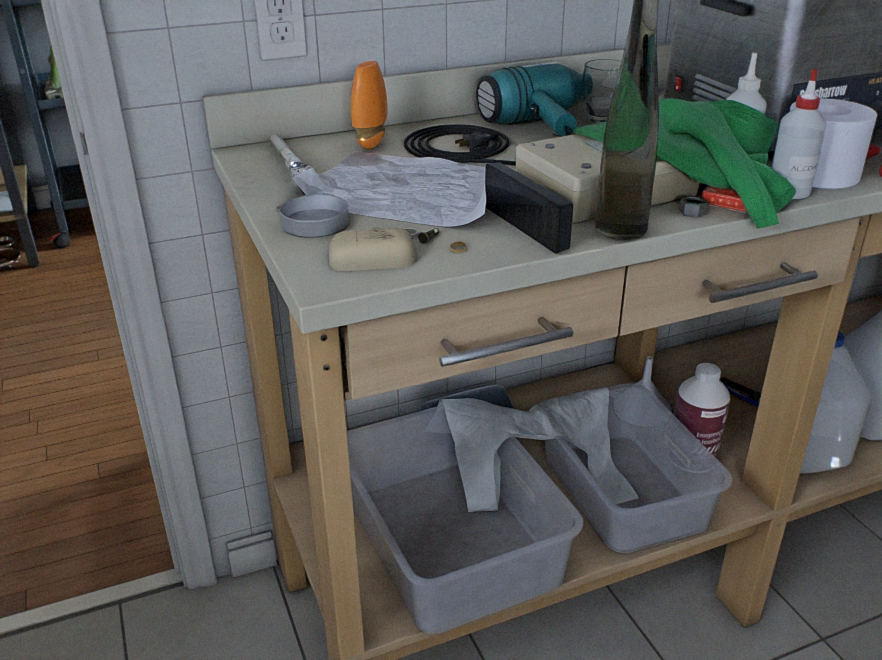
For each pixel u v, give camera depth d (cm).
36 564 179.4
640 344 177.8
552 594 135.2
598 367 187.5
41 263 299.5
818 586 173.0
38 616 167.3
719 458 161.0
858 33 120.3
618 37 151.8
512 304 101.7
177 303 143.6
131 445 213.0
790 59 118.1
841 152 114.0
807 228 115.1
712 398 149.7
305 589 173.2
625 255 103.3
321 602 132.3
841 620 165.7
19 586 174.3
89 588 173.8
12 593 172.8
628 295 108.3
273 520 171.0
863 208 115.7
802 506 151.4
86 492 198.3
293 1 127.2
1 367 243.4
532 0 142.2
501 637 162.8
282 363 157.2
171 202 135.0
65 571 177.7
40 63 317.5
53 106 287.4
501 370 178.9
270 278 148.0
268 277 147.8
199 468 161.2
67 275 291.6
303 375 102.2
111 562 179.7
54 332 259.6
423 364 100.8
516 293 101.1
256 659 159.0
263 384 146.3
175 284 141.8
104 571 177.6
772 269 116.3
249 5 125.5
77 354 249.0
